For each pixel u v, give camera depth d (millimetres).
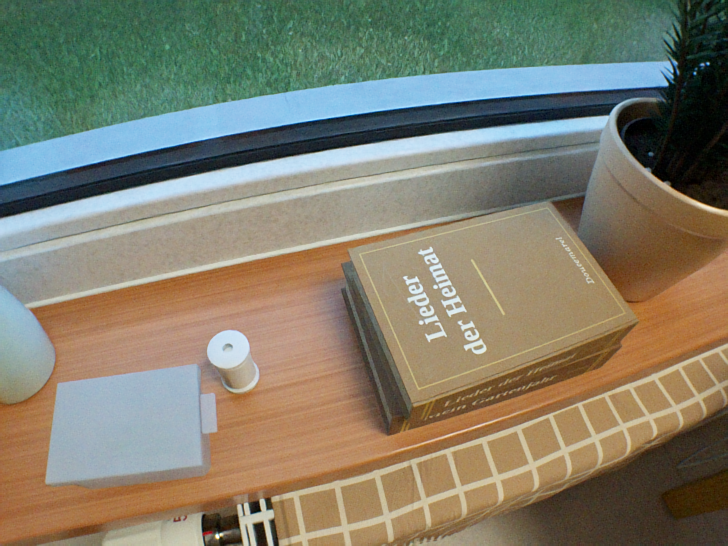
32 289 325
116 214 304
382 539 310
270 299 348
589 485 764
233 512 584
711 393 373
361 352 321
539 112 364
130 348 319
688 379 382
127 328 329
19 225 289
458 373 247
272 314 340
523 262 295
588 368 306
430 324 266
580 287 284
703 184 277
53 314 334
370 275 286
